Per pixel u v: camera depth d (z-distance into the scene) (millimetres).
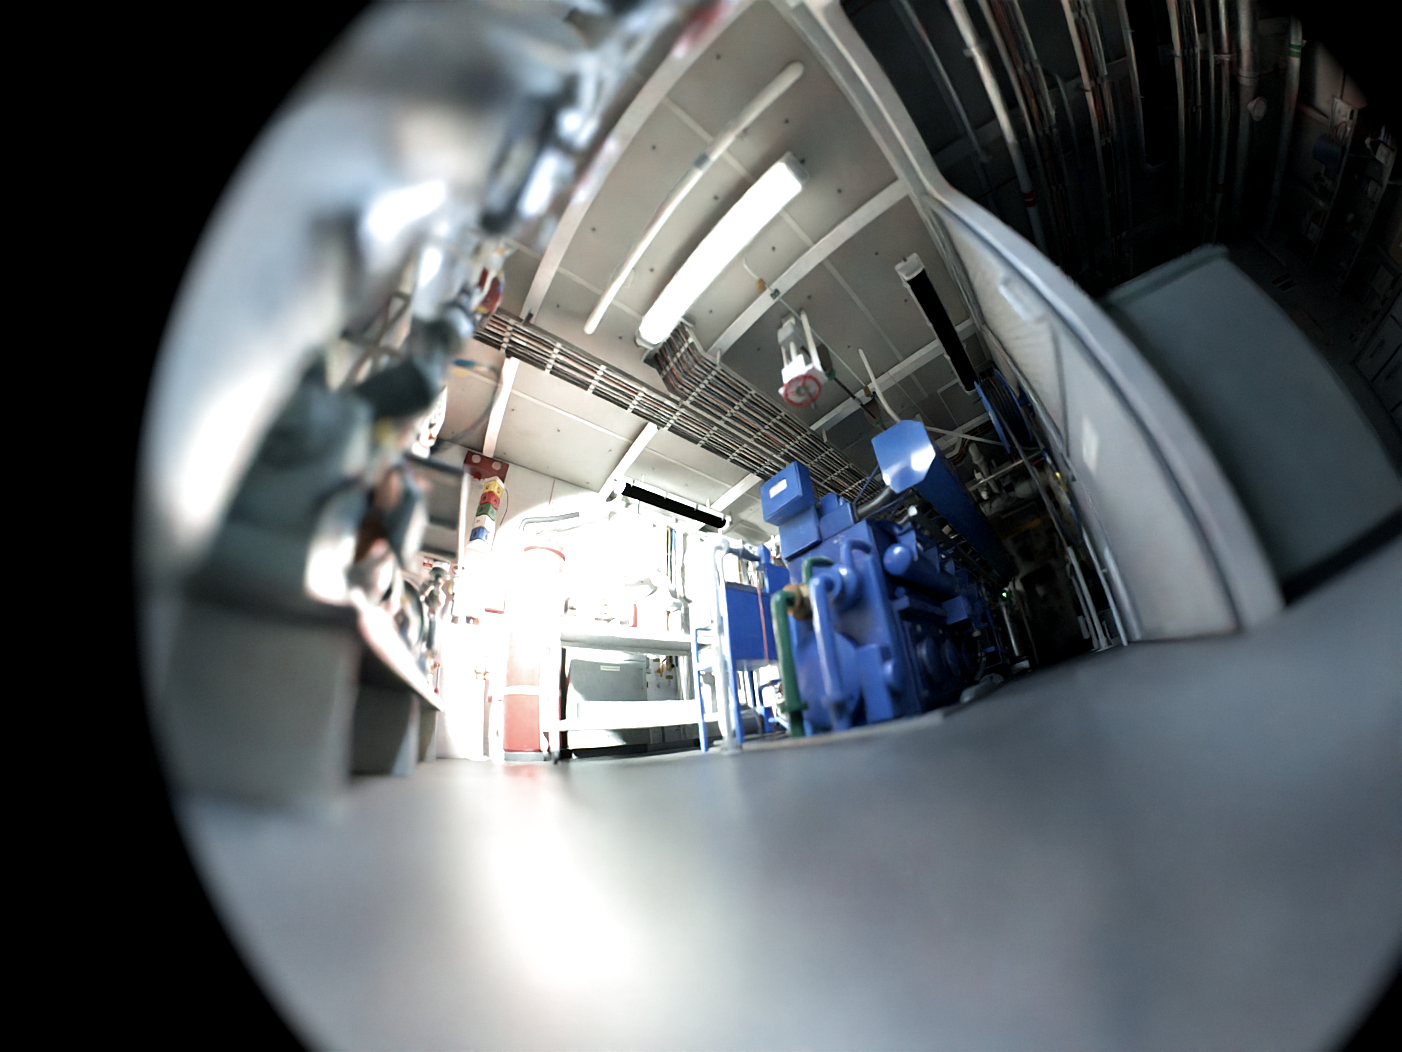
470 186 178
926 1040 60
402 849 160
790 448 2784
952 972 90
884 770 553
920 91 892
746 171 1172
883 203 1341
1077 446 1244
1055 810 206
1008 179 1219
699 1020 76
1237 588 446
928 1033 63
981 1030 58
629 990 88
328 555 299
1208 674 338
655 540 3423
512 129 250
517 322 1302
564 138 336
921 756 596
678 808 474
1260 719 152
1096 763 261
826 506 2357
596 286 1472
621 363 1963
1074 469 1469
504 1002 58
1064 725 461
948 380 2672
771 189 1148
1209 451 546
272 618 156
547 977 83
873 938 126
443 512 901
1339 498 318
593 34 196
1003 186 1306
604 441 2506
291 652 174
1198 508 528
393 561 463
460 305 513
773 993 94
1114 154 921
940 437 3340
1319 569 347
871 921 141
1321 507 351
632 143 916
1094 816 172
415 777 567
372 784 369
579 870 218
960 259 1443
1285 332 393
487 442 1979
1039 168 1088
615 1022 68
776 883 204
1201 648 526
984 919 118
